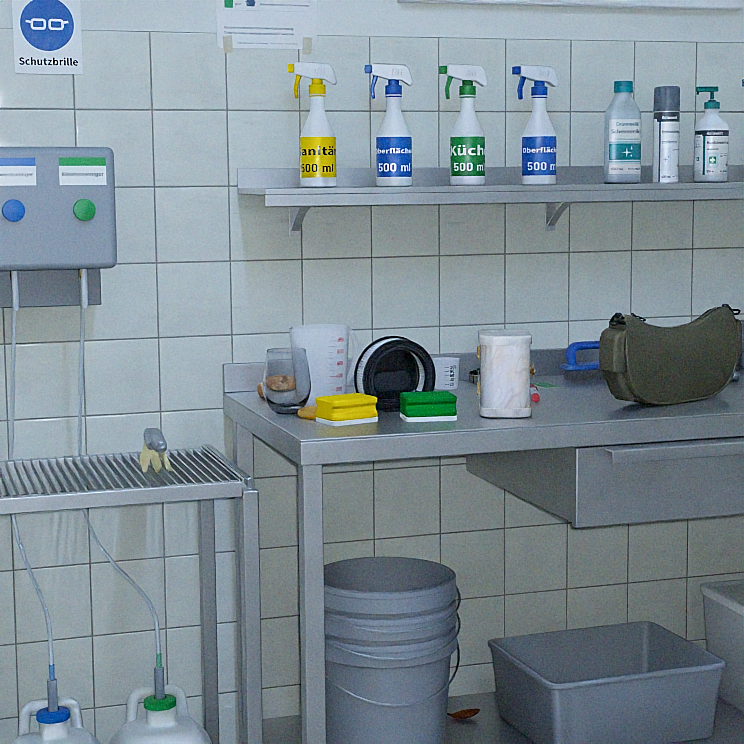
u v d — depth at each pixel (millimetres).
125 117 3020
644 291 3414
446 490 3324
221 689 3221
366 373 2819
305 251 3164
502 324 3320
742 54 3418
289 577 3238
